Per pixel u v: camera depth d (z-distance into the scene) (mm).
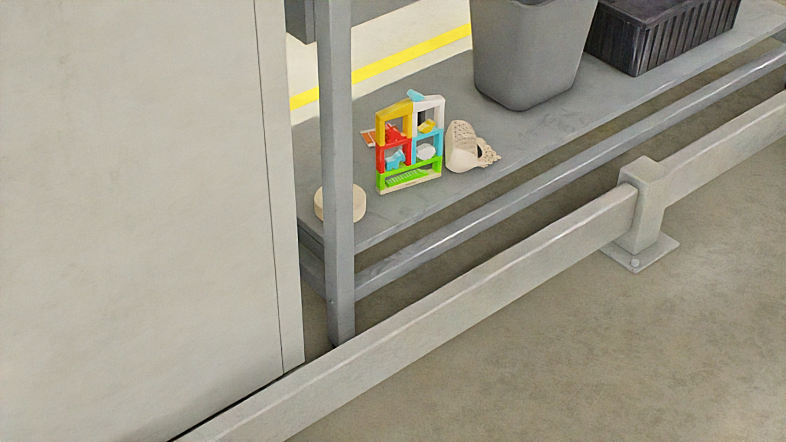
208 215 1579
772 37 2772
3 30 1211
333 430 1917
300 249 2055
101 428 1670
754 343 2091
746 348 2081
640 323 2132
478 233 2155
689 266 2264
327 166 1771
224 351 1769
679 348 2079
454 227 2117
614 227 2190
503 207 2167
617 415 1948
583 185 2479
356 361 1822
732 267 2263
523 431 1918
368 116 2302
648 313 2154
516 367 2038
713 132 2334
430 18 3086
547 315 2147
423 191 2100
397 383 2004
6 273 1392
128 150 1418
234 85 1479
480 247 2307
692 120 2690
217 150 1522
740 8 2688
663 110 2445
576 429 1922
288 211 1690
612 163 2547
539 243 2043
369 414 1946
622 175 2200
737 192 2463
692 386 2004
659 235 2330
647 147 2598
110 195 1438
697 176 2321
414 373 2024
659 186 2181
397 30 3030
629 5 2686
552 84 2327
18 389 1513
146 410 1718
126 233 1492
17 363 1486
